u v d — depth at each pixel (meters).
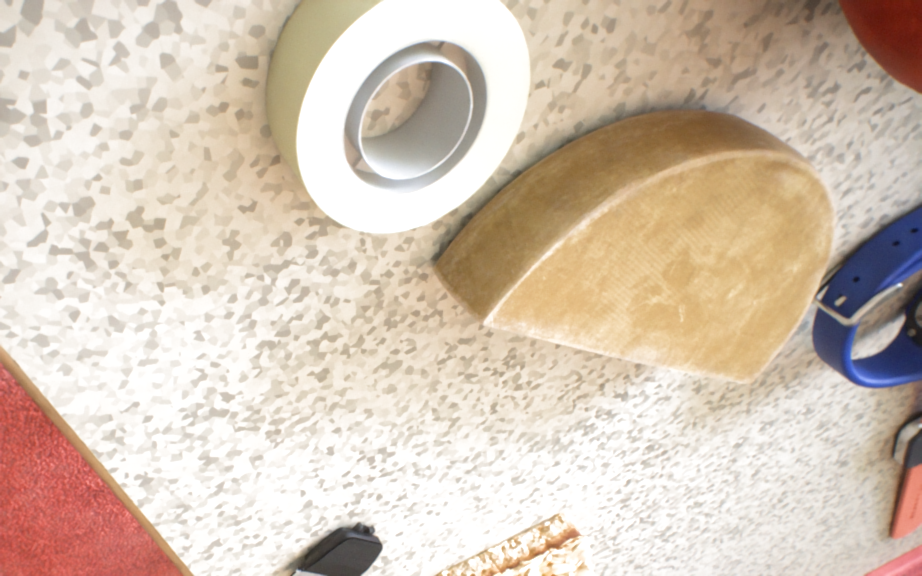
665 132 0.226
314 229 0.223
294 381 0.258
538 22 0.208
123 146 0.188
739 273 0.259
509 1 0.201
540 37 0.211
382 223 0.205
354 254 0.233
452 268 0.236
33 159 0.183
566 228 0.218
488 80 0.189
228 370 0.244
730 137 0.227
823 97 0.264
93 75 0.176
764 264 0.262
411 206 0.205
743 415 0.383
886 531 0.558
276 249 0.222
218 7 0.176
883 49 0.194
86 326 0.216
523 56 0.189
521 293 0.225
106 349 0.223
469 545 0.369
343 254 0.232
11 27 0.165
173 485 0.269
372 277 0.242
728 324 0.275
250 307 0.232
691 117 0.233
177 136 0.191
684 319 0.262
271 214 0.214
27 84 0.172
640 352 0.264
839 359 0.336
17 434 1.213
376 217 0.203
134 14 0.171
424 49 0.183
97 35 0.171
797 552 0.527
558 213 0.220
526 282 0.223
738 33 0.235
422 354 0.272
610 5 0.213
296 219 0.218
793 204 0.248
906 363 0.358
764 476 0.436
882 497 0.515
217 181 0.202
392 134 0.211
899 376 0.353
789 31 0.241
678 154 0.220
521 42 0.186
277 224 0.217
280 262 0.225
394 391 0.280
